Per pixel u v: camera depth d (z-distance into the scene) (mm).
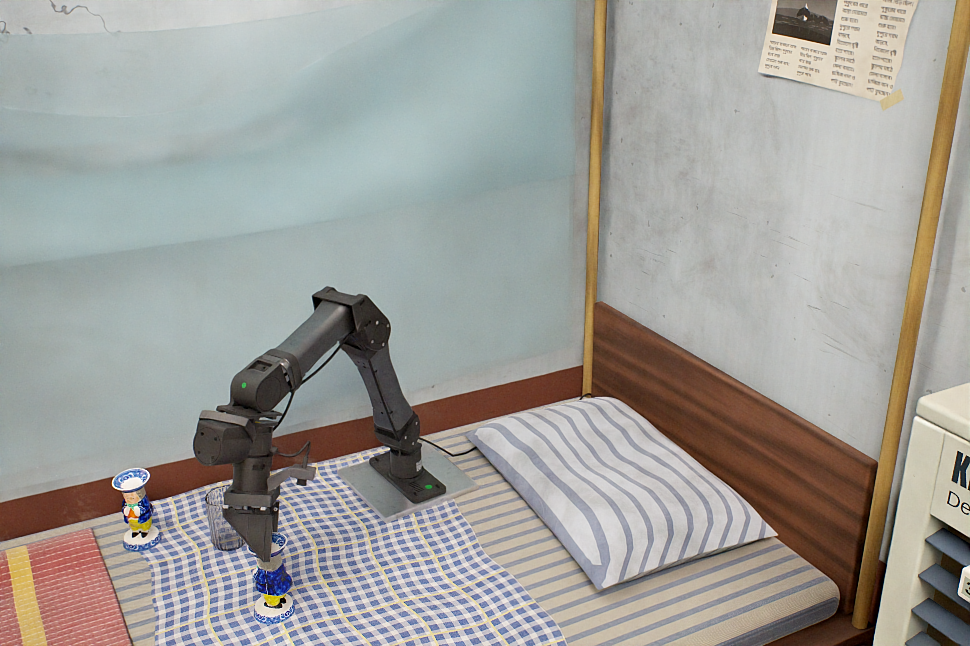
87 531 1730
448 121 1959
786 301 1709
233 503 1462
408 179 1962
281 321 1941
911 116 1405
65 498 1862
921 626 945
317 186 1879
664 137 1936
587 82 2077
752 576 1639
